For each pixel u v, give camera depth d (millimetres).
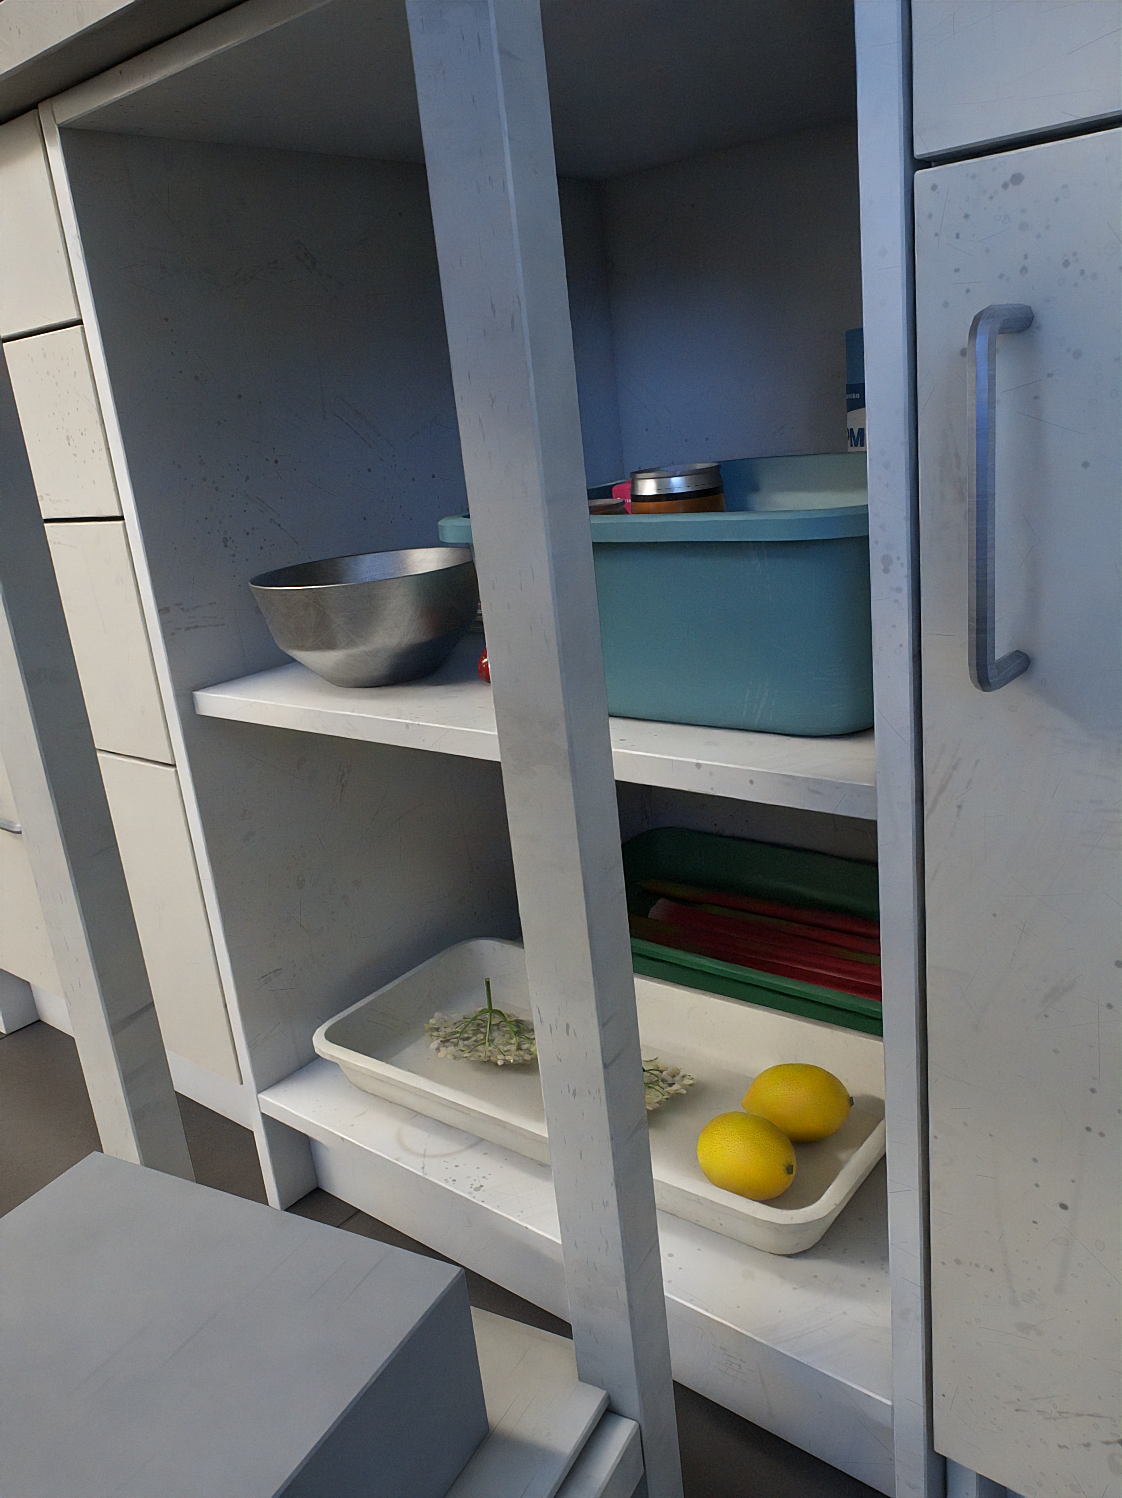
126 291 816
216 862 923
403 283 1002
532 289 453
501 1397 615
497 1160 859
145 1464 476
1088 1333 533
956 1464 633
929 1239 587
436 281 1030
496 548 487
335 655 802
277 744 955
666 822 1367
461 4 424
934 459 463
